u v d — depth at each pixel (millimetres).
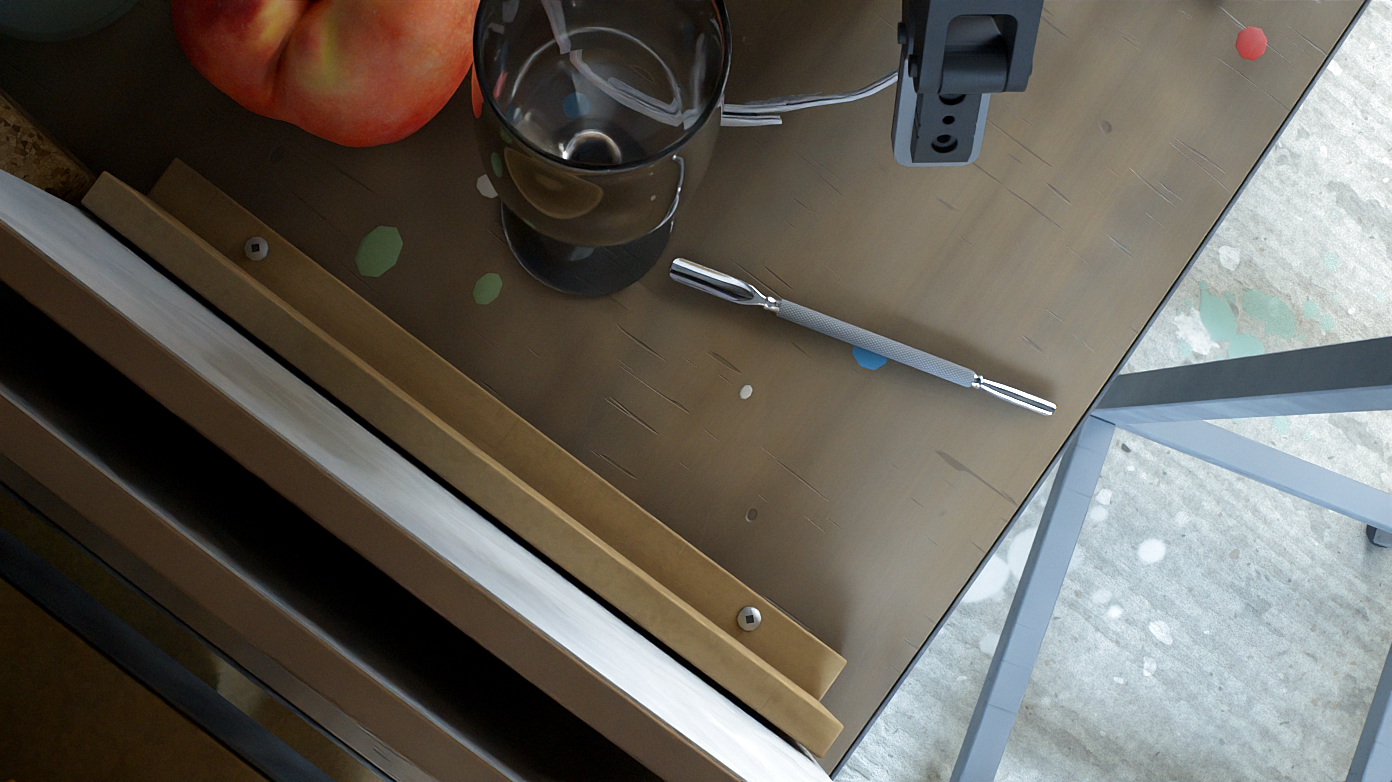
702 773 303
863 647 529
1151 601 1454
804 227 534
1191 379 1105
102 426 337
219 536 318
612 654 353
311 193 523
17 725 509
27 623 510
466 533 379
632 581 465
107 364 423
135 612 883
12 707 509
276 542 357
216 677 885
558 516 465
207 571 298
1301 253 1478
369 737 517
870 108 537
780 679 467
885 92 538
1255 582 1462
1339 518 1470
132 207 459
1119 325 540
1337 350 893
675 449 528
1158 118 544
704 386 529
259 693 886
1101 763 1444
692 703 376
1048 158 541
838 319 533
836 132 536
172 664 549
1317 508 1469
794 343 532
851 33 538
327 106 460
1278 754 1456
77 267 316
